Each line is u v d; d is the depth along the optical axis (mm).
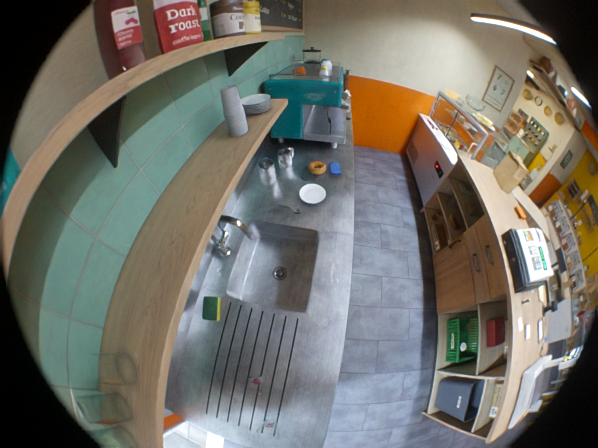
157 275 281
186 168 459
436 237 1587
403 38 1188
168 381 358
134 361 173
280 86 814
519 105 2276
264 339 550
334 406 925
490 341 602
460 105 1282
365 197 2087
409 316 1329
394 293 1460
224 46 230
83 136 137
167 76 293
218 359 492
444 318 1185
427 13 776
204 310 567
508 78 840
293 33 1096
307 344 544
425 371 1011
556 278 689
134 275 274
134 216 321
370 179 2263
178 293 266
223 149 501
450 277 1191
